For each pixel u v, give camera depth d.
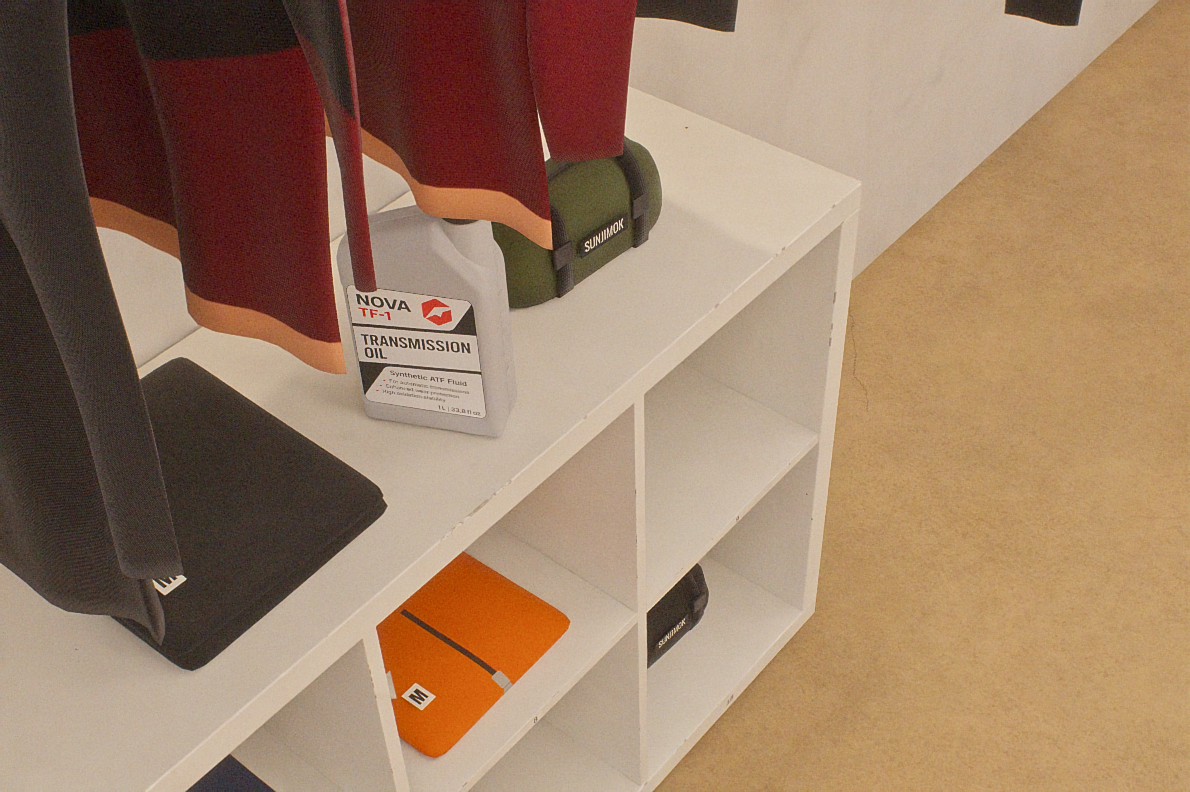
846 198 1.658
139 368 1.479
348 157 0.717
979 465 2.452
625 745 1.914
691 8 1.097
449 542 1.313
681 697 2.051
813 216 1.629
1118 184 3.012
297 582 1.257
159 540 0.699
